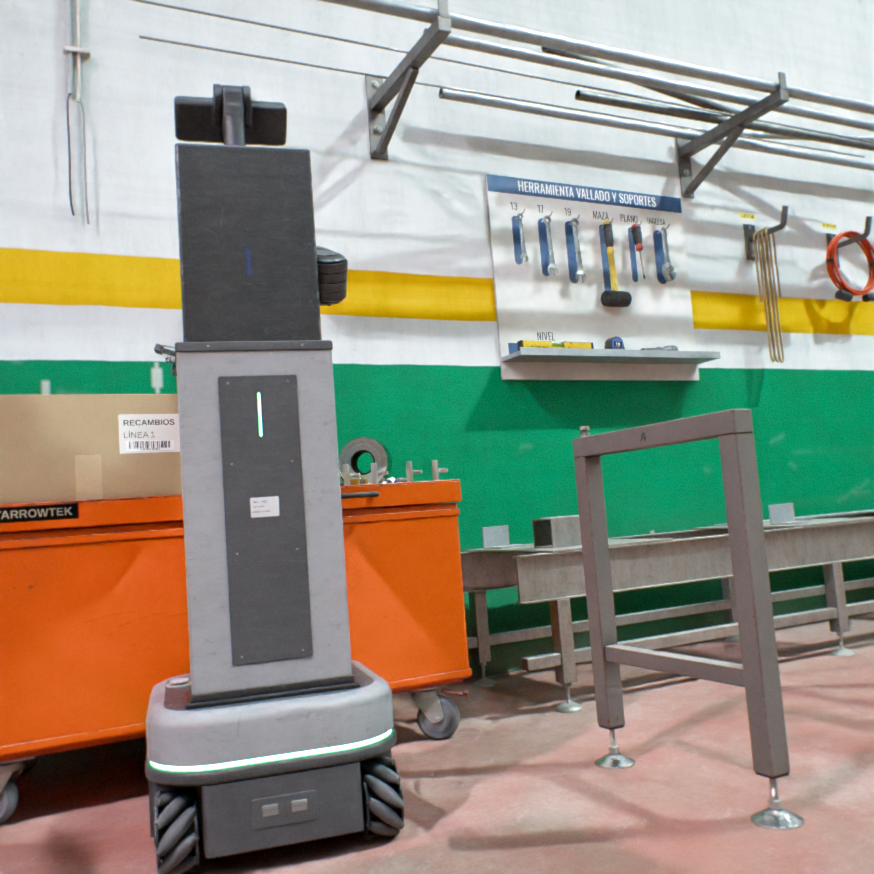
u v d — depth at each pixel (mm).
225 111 1679
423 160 2881
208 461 1416
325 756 1357
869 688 2212
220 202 1485
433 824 1472
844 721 1922
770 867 1207
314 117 2724
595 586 1750
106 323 2375
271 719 1343
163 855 1321
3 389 2243
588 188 3157
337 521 1464
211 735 1317
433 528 2045
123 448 1770
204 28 2600
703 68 2824
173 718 1331
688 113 3120
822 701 2114
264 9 2693
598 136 3226
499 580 2678
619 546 2331
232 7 2647
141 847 1466
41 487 1695
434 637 2013
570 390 3032
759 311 3488
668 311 3256
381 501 1986
